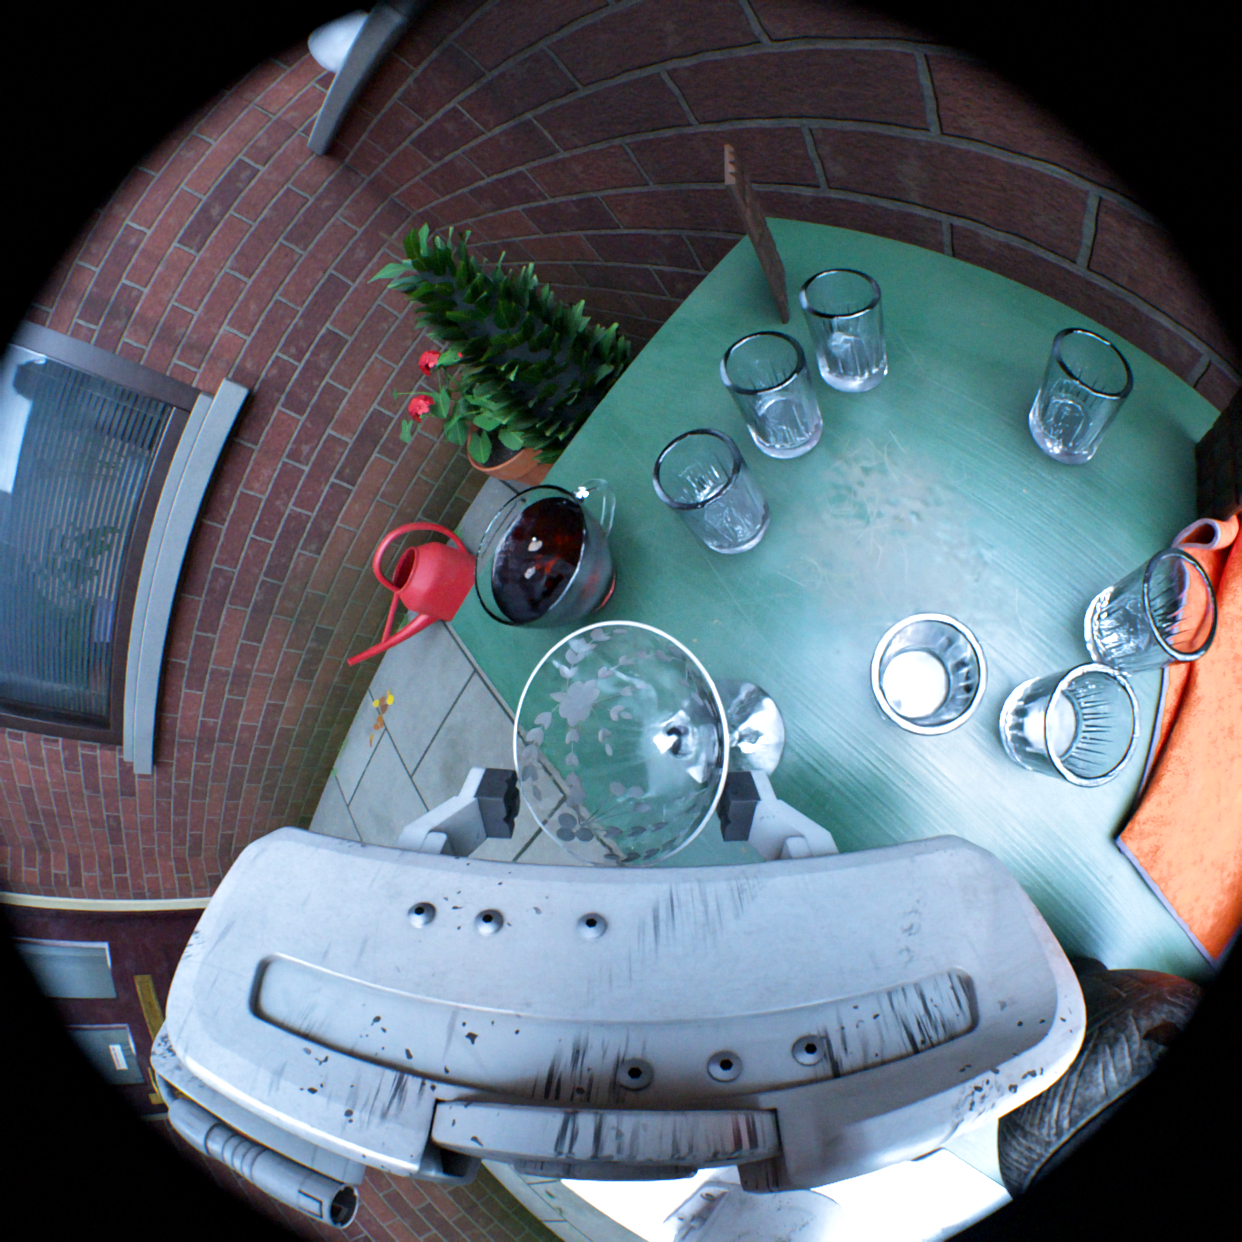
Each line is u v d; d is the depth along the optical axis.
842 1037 0.053
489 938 0.074
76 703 0.753
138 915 0.884
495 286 0.422
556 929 0.077
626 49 0.156
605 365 0.512
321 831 1.588
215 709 1.063
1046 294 0.175
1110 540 0.143
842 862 0.091
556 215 0.502
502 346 0.447
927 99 0.096
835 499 0.230
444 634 1.295
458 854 0.121
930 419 0.205
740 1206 0.177
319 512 1.016
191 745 1.041
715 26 0.108
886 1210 0.128
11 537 0.389
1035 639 0.164
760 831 0.126
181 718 0.975
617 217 0.446
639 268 0.556
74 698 0.716
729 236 0.379
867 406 0.226
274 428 0.799
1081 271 0.130
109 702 0.788
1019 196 0.120
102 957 1.085
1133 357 0.125
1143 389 0.124
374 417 0.967
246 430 0.750
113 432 0.550
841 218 0.261
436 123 0.325
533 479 1.014
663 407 0.302
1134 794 0.119
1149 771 0.114
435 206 0.607
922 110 0.107
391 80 0.225
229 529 0.850
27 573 0.471
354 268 0.682
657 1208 0.228
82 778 0.717
